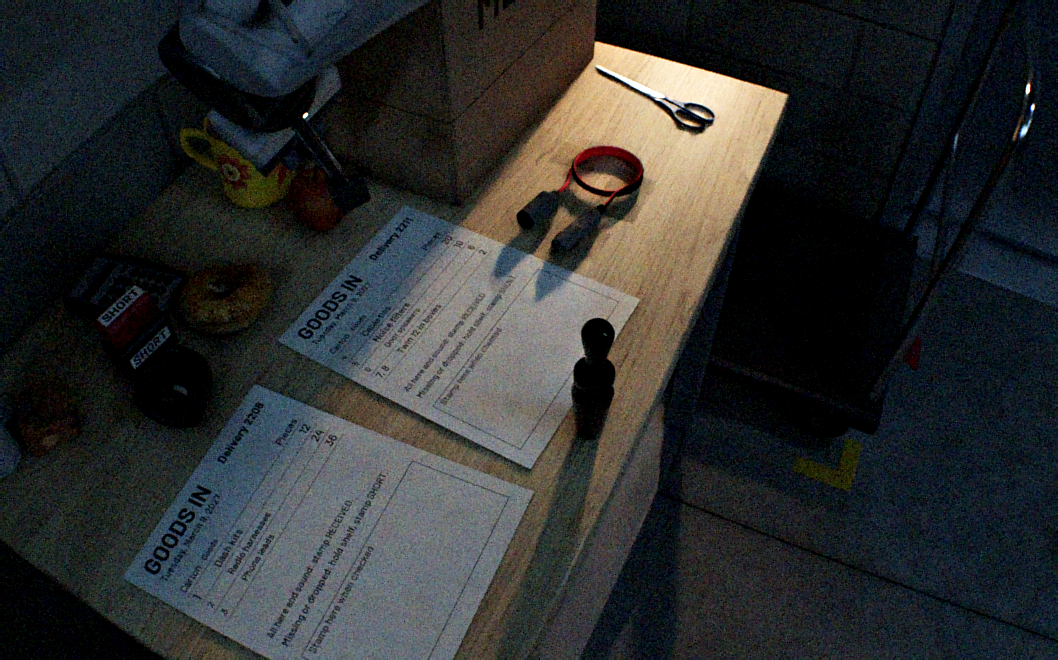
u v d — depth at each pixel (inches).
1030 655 55.36
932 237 83.61
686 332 31.29
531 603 24.56
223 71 18.22
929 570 60.61
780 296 68.52
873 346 65.16
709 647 57.85
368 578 25.06
